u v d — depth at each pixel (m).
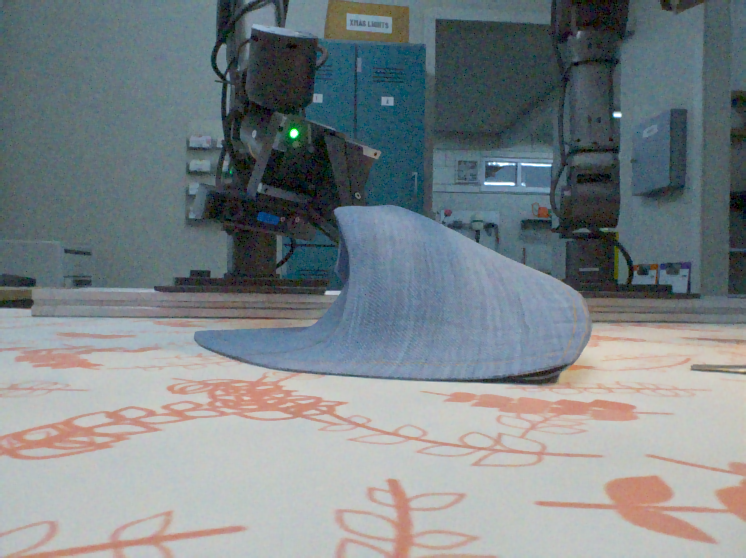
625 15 0.767
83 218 2.814
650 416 0.197
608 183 0.737
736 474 0.137
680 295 0.691
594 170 0.739
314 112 2.460
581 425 0.183
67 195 2.807
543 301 0.322
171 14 2.851
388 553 0.095
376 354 0.287
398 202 2.491
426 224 0.377
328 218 0.480
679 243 2.643
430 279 0.320
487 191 7.479
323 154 0.482
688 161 2.587
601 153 0.742
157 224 2.844
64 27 2.807
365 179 0.521
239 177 0.618
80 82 2.813
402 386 0.247
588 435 0.171
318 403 0.210
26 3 2.792
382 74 2.485
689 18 2.597
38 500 0.115
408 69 2.495
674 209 2.685
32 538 0.098
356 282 0.326
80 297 0.649
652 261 2.857
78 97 2.812
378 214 0.365
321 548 0.096
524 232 7.517
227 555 0.093
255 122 0.550
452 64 5.170
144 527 0.103
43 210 2.798
